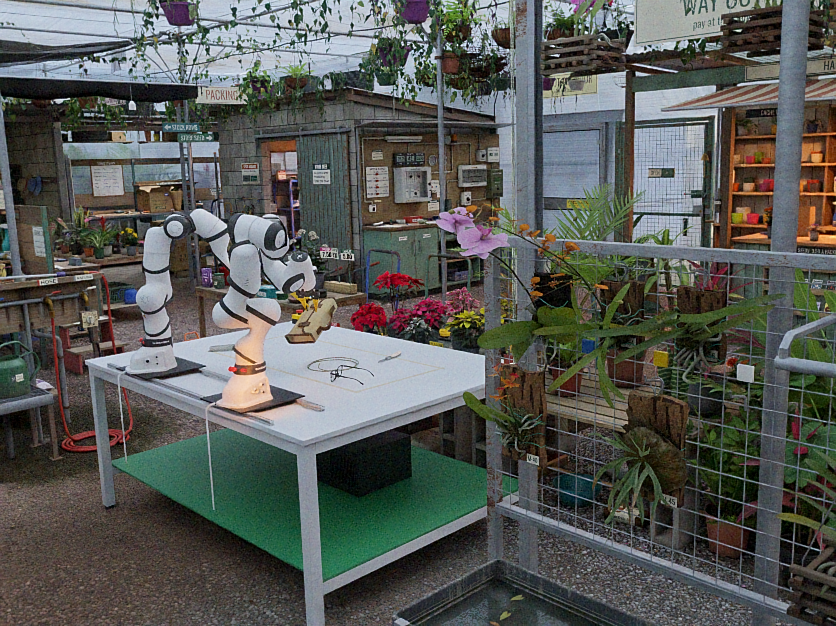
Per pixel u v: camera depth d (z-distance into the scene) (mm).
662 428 1703
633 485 1665
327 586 2929
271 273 3374
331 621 3074
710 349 1598
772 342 1679
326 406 3146
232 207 12277
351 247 10320
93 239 8805
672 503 1712
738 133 8992
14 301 4986
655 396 1710
